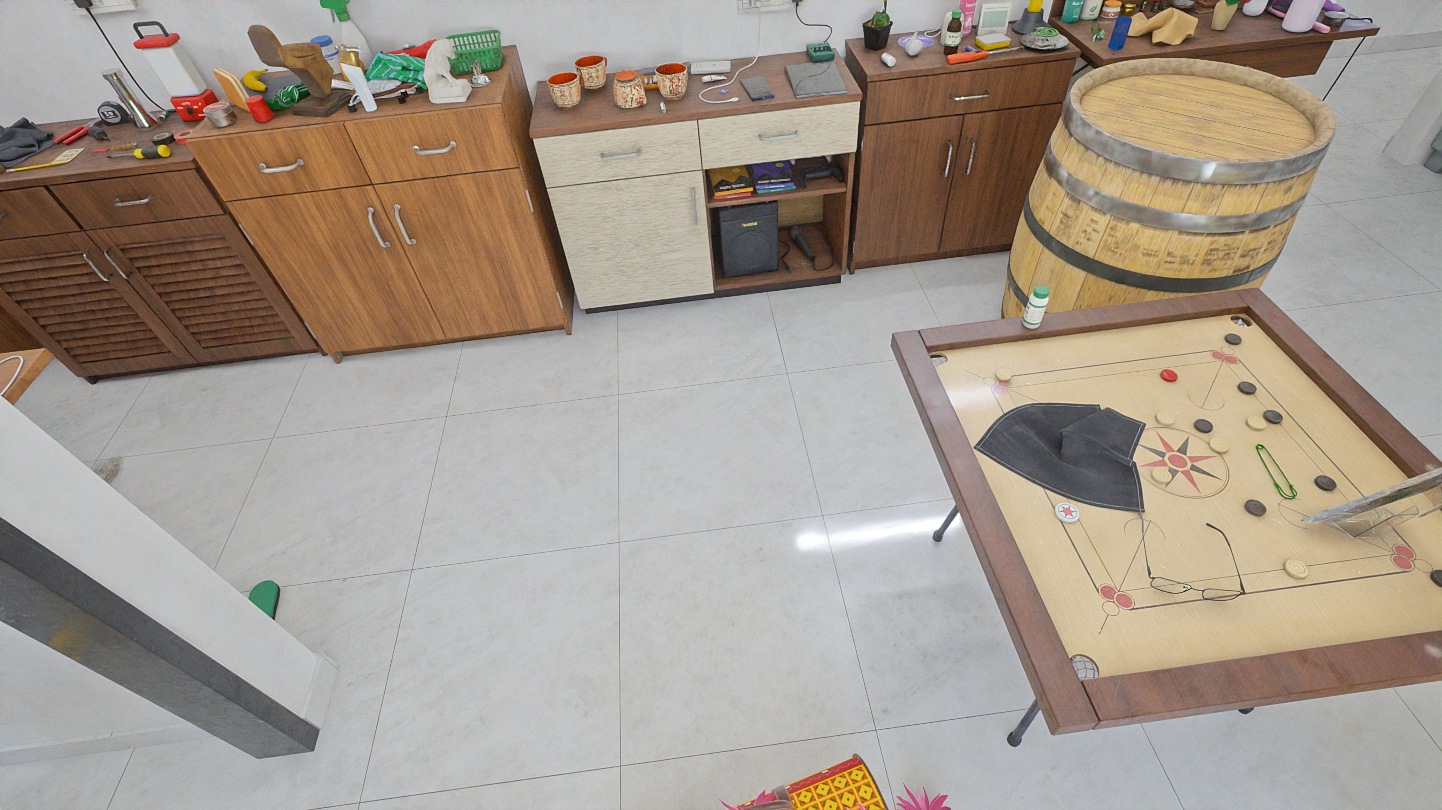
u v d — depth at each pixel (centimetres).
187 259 228.3
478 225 224.8
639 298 262.9
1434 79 289.3
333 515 213.7
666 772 157.6
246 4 213.8
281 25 218.9
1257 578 113.1
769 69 232.1
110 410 253.2
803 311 265.3
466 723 168.1
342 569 200.2
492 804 155.5
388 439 234.0
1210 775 150.0
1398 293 250.0
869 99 225.2
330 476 224.6
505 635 182.9
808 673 170.8
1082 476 127.1
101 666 125.2
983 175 250.3
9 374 126.4
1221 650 105.6
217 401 252.6
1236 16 231.4
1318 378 139.7
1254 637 106.6
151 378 263.9
